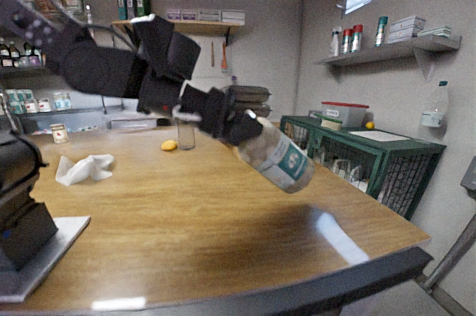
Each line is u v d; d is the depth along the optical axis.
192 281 0.215
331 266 0.232
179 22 1.428
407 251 0.246
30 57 1.173
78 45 0.157
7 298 0.161
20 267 0.195
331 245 0.268
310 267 0.233
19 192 0.202
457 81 0.670
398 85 0.949
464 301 0.649
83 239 0.269
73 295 0.183
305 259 0.246
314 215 0.343
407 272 0.224
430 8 0.721
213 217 0.342
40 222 0.236
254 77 2.001
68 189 0.421
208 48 1.778
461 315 0.650
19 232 0.201
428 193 0.829
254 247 0.271
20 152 0.197
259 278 0.220
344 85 1.385
